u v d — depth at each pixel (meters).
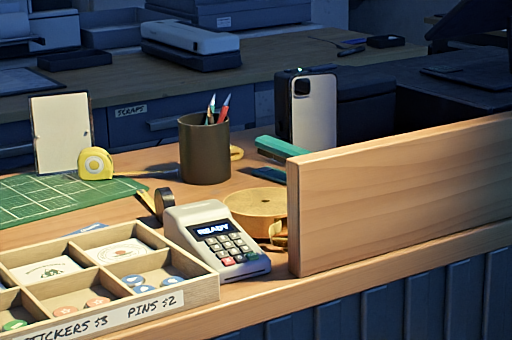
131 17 3.885
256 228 1.250
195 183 1.499
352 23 6.376
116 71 2.976
